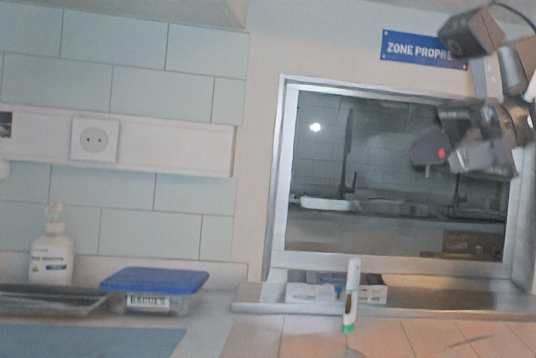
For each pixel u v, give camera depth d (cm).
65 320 87.7
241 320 95.3
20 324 83.7
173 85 108.4
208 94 109.8
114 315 92.0
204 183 110.5
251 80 112.0
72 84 104.8
